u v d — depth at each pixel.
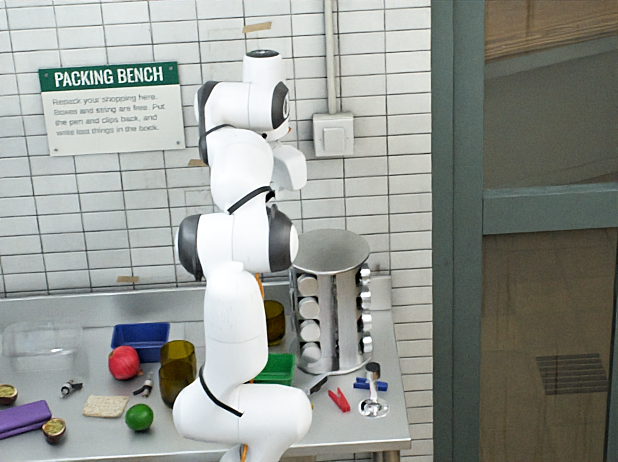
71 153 3.498
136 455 3.282
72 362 3.581
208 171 3.542
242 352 2.786
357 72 3.436
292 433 2.872
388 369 3.506
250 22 3.366
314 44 3.398
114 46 3.380
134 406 3.331
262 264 2.790
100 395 3.467
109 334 3.672
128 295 3.659
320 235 3.492
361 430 3.321
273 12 3.357
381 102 3.474
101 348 3.624
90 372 3.544
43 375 3.542
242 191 2.795
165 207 3.583
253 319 2.769
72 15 3.341
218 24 3.365
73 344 3.643
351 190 3.582
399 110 3.486
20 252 3.626
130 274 3.668
